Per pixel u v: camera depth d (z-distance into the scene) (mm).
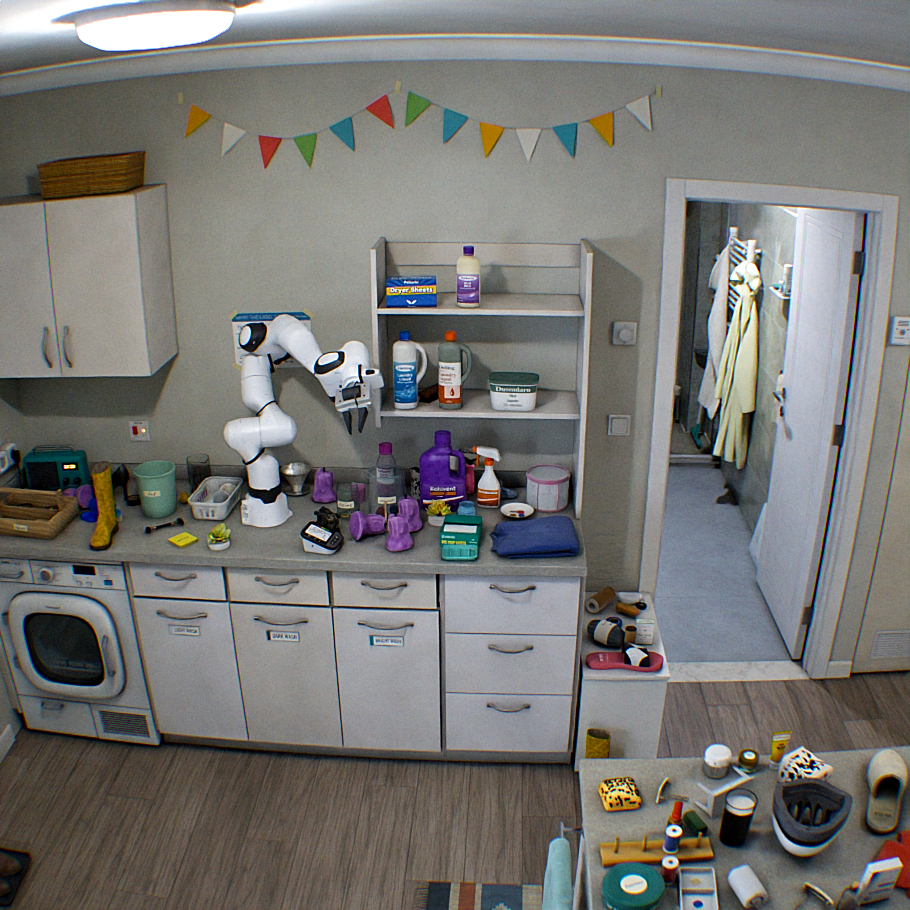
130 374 3241
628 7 1829
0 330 3202
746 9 1659
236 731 3434
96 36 1505
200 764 3453
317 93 3152
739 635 4287
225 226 3349
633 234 3283
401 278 3164
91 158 3268
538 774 3432
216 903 2789
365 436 3631
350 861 3005
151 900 2774
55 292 3139
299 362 3531
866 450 3519
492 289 3389
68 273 3110
